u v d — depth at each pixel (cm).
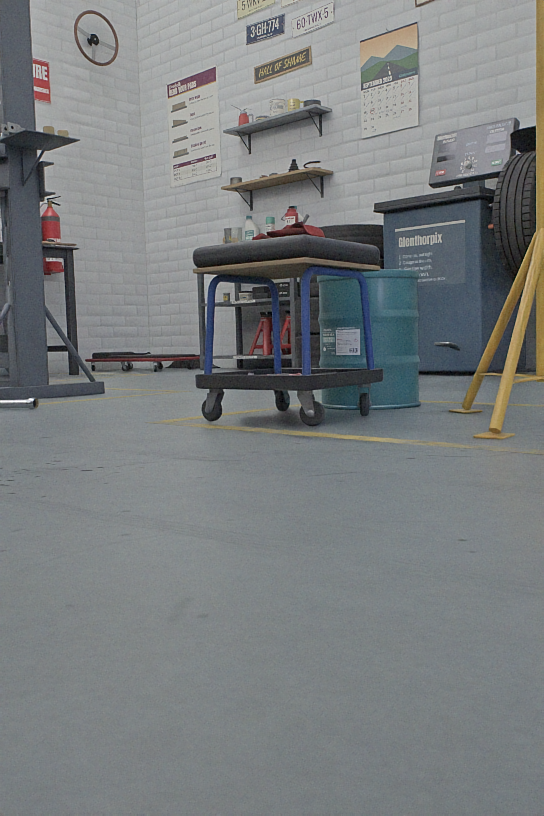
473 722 41.1
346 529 83.2
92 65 615.1
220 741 39.8
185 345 635.4
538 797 34.3
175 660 50.2
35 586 66.4
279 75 546.9
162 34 624.6
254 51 560.9
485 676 46.6
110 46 619.4
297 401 256.3
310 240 176.1
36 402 253.6
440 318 392.8
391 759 37.7
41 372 304.8
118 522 89.4
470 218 377.6
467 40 450.9
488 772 36.4
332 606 59.5
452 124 461.4
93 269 622.3
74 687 46.6
